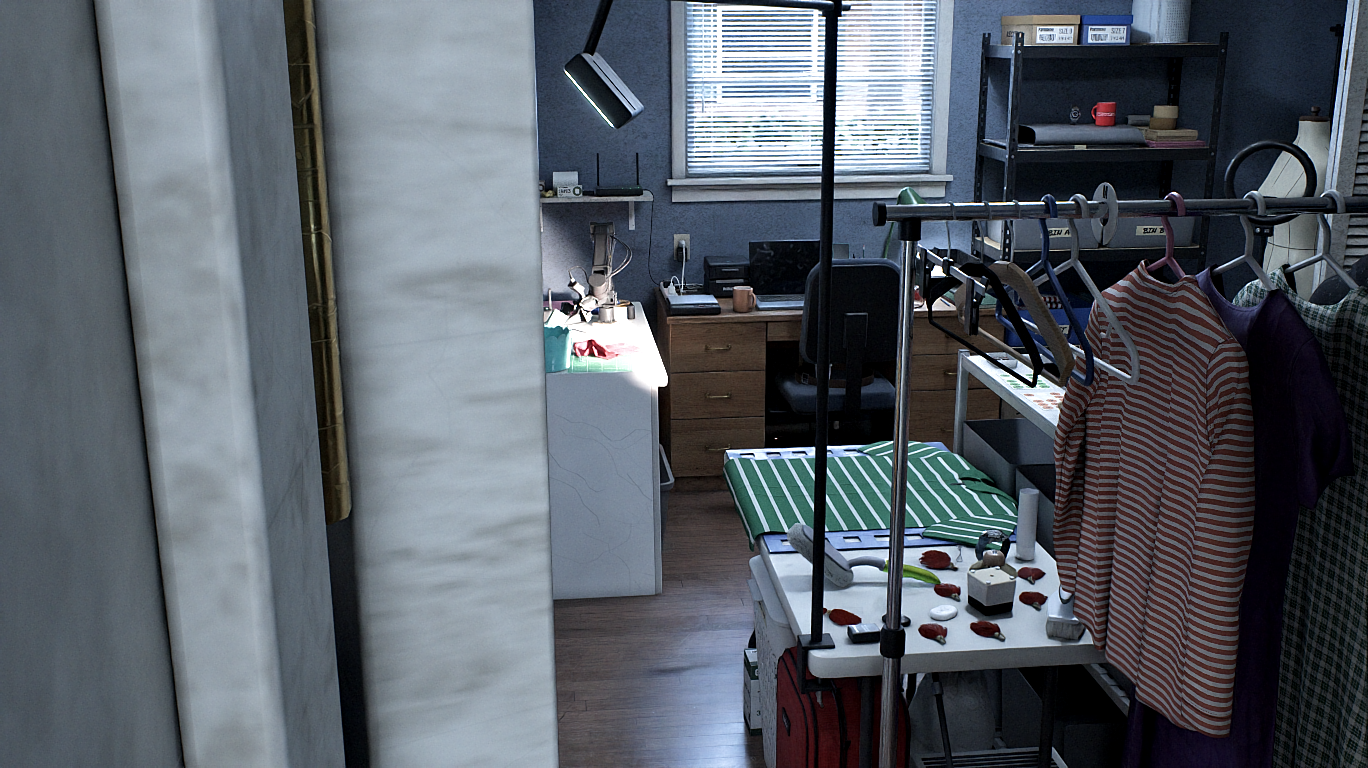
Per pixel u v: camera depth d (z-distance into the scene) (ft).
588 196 17.884
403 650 0.731
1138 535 6.658
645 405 14.059
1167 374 6.268
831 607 8.375
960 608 8.352
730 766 10.986
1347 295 6.104
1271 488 6.065
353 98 0.649
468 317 0.701
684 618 13.760
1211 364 5.753
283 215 0.469
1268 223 14.937
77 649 0.353
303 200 0.627
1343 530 6.235
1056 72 18.688
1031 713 10.112
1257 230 14.963
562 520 14.122
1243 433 5.649
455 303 0.696
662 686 12.333
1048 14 18.460
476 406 0.715
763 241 17.819
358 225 0.665
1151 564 6.528
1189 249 18.121
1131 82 18.844
